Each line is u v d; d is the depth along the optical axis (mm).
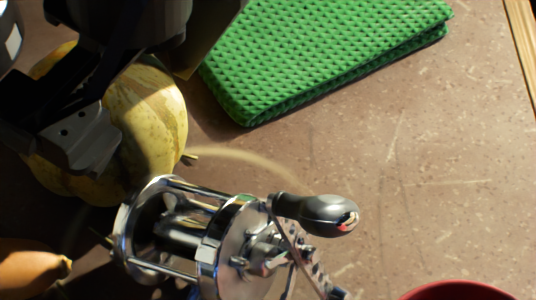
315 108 627
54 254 555
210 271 496
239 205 506
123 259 529
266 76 624
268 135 617
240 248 508
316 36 641
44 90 452
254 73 626
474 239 578
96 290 565
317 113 625
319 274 538
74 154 452
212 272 496
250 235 513
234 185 599
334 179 600
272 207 479
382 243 577
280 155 609
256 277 521
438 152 608
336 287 547
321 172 602
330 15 650
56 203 594
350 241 578
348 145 612
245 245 508
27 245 547
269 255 510
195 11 539
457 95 630
